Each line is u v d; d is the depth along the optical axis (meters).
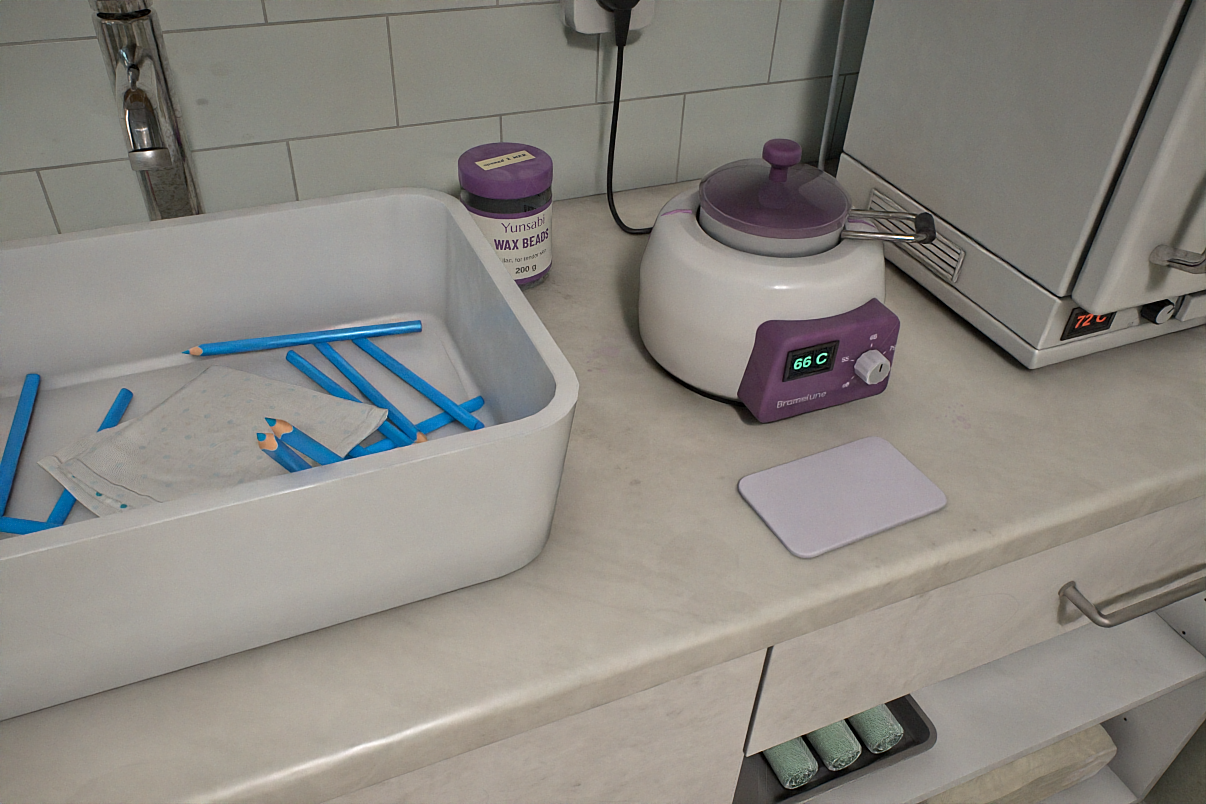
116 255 0.646
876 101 0.852
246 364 0.698
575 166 0.964
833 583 0.582
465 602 0.558
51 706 0.489
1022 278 0.738
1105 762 1.322
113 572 0.441
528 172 0.779
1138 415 0.729
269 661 0.520
